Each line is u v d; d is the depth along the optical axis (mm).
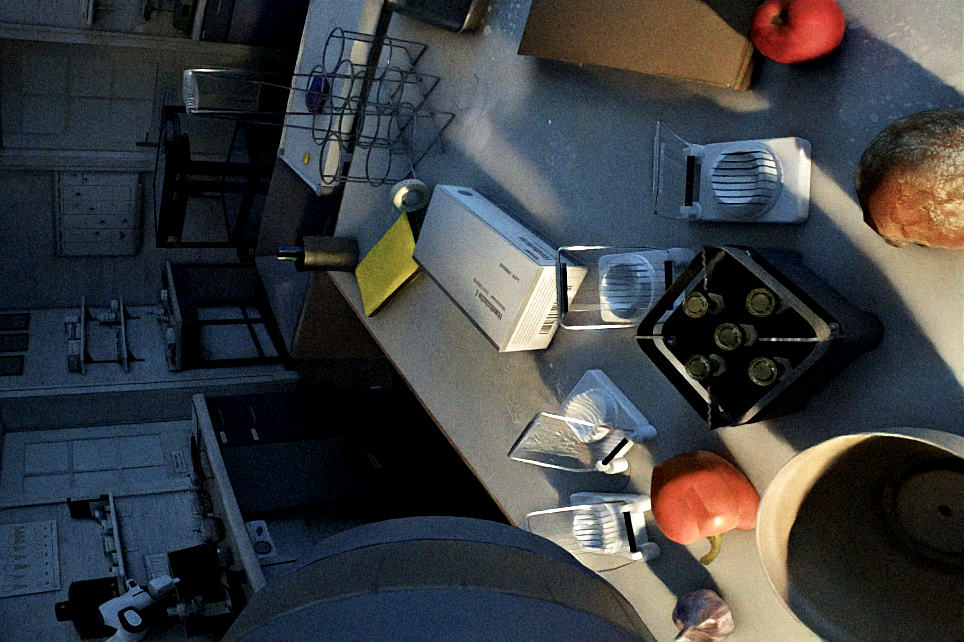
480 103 774
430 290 910
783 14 358
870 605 319
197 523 3131
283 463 2785
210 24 3228
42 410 3712
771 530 345
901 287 361
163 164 2715
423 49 892
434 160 883
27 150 3848
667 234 533
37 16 3216
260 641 67
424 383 940
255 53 4008
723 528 426
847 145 384
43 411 3720
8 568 2502
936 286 341
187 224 4674
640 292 524
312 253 1094
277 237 2337
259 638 69
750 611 458
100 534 2869
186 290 4476
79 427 3925
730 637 473
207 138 4496
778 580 333
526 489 729
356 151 1136
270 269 2357
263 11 3307
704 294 413
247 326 5067
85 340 4328
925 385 348
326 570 88
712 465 453
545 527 699
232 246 3207
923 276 347
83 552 2735
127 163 4123
